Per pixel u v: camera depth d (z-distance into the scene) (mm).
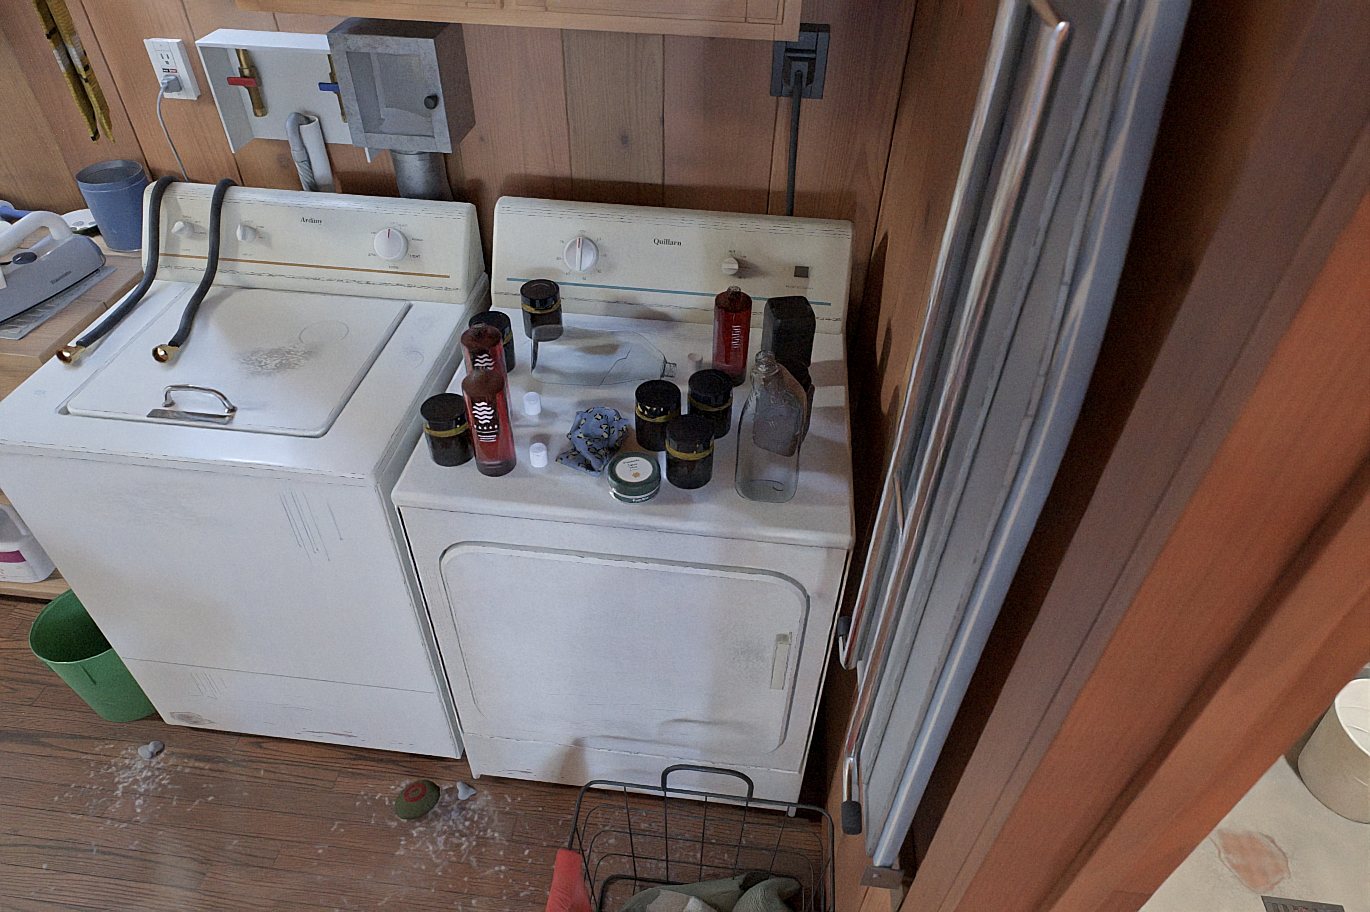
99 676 1862
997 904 716
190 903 1702
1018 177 534
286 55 1725
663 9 1296
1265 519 410
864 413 1752
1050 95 501
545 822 1839
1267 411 371
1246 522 413
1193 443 409
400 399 1470
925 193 1284
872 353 1713
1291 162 351
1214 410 393
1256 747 531
